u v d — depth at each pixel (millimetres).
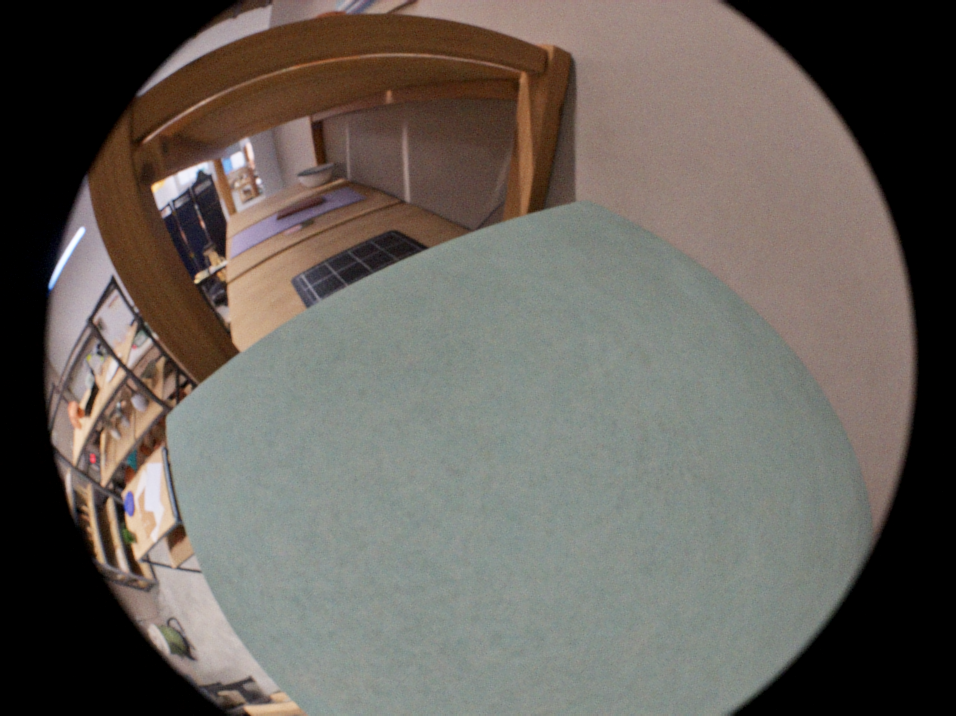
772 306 191
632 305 174
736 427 117
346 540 79
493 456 106
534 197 346
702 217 216
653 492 97
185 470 76
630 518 90
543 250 207
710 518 86
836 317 106
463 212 518
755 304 211
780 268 161
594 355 142
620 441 112
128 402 622
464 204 501
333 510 85
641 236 261
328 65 101
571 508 94
